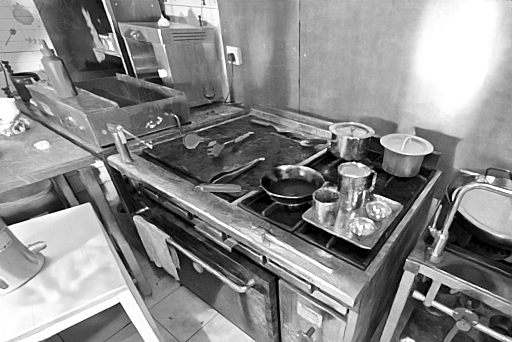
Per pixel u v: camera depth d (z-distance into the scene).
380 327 1.557
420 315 1.349
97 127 1.166
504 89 1.044
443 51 1.094
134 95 1.709
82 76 1.882
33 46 1.675
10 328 0.544
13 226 0.776
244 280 1.015
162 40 1.416
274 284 0.956
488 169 1.134
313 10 1.300
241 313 1.192
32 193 1.501
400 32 1.145
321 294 0.829
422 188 1.079
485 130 1.142
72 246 0.728
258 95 1.741
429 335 1.267
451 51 1.079
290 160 1.222
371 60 1.261
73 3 1.719
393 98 1.287
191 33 1.521
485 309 1.457
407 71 1.200
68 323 0.592
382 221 0.853
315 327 0.926
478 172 1.234
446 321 1.387
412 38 1.131
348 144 1.138
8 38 1.585
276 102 1.687
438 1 1.029
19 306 0.583
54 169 1.021
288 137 1.434
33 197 1.484
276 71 1.580
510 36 0.966
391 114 1.328
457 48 1.065
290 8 1.359
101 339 1.418
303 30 1.374
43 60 1.153
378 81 1.289
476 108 1.123
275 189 0.967
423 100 1.220
